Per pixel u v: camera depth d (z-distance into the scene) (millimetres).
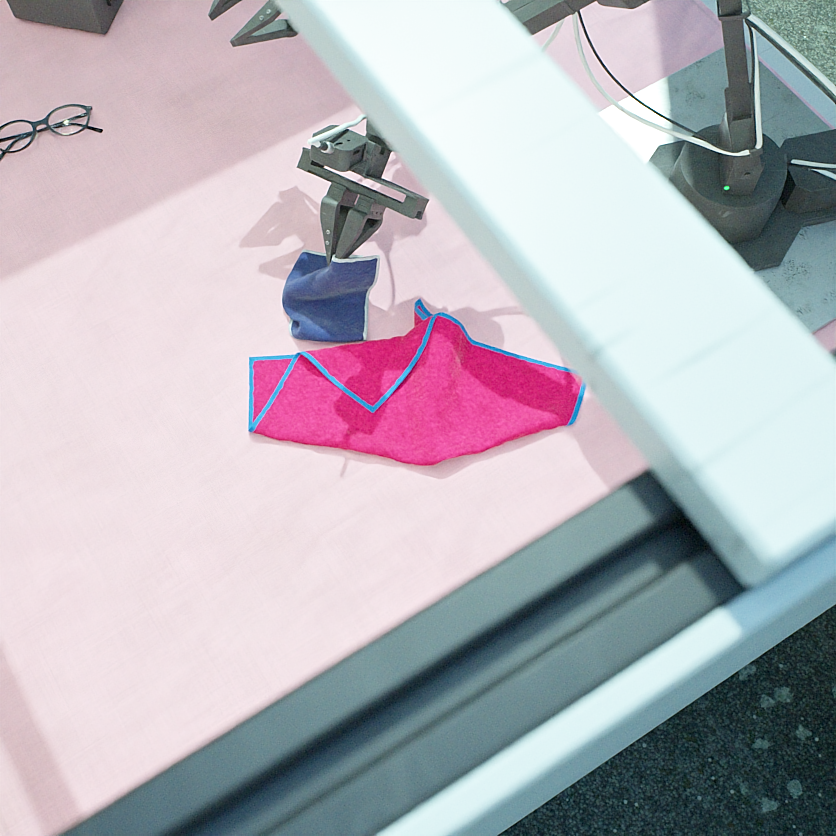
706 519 189
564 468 1162
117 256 1297
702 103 1363
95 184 1344
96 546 1138
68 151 1368
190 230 1310
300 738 181
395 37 227
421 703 189
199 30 1452
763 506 180
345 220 1181
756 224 1232
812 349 192
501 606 190
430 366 1194
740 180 1178
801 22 2416
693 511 192
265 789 184
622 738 379
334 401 1199
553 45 1424
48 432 1197
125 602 1110
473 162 212
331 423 1182
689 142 1235
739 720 1762
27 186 1346
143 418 1202
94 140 1375
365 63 224
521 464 1166
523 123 216
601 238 204
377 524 1140
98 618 1104
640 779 1727
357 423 1187
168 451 1183
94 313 1263
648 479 199
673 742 1750
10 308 1269
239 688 1069
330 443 1169
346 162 1050
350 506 1150
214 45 1440
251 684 1071
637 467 1161
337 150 1043
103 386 1220
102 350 1241
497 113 218
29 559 1133
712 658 187
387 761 179
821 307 1230
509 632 194
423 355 1203
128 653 1087
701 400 189
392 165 1345
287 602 1106
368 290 1249
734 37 1016
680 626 187
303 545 1132
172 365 1230
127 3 1477
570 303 198
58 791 1031
